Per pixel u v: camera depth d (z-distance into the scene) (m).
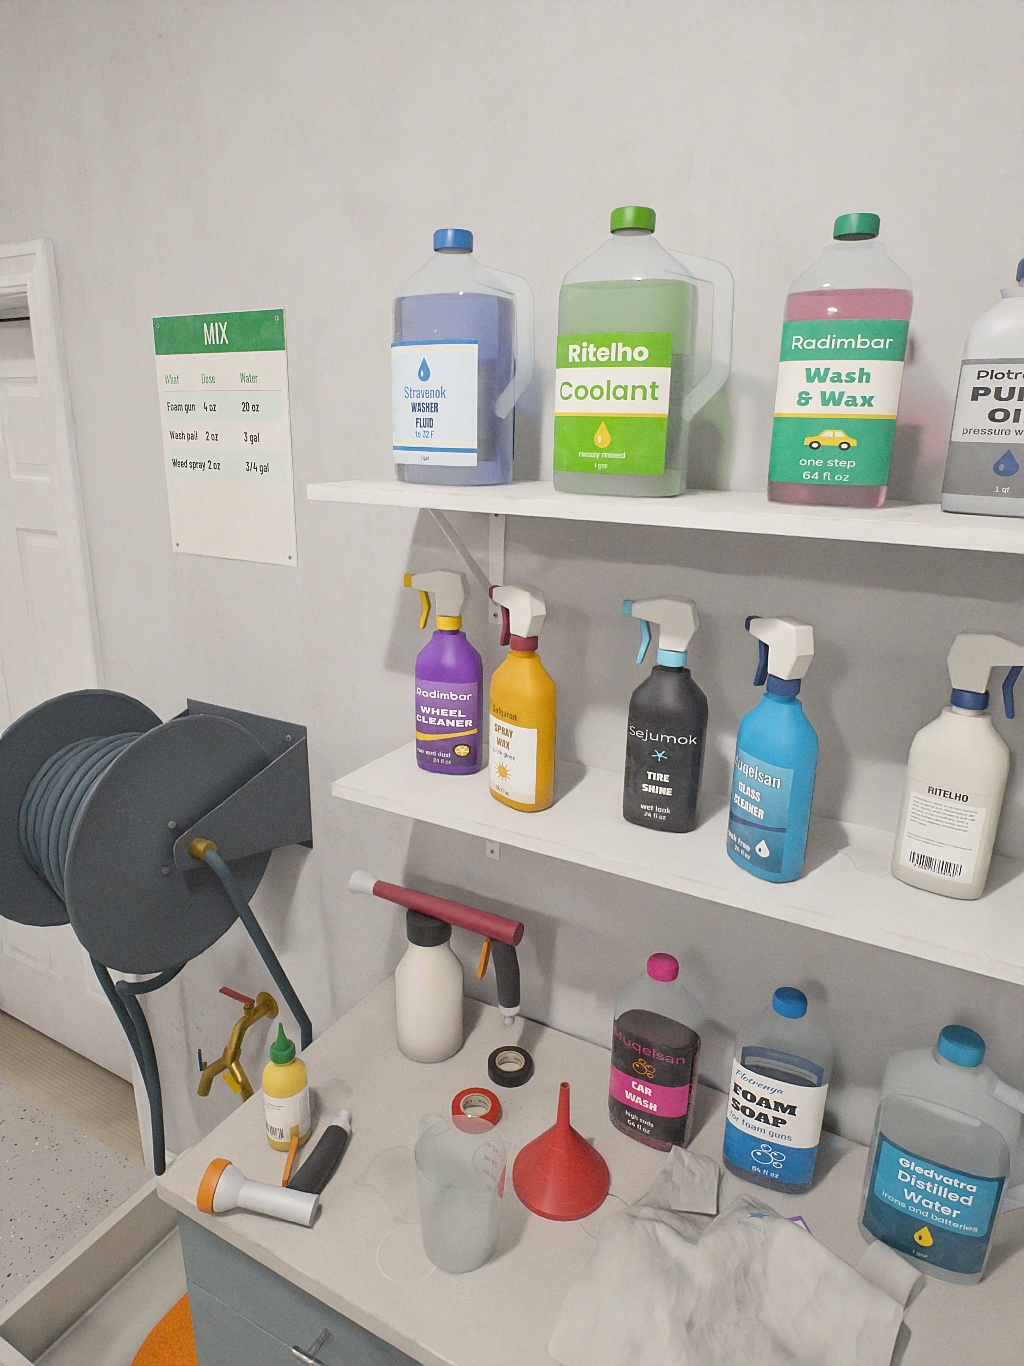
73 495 1.626
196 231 1.346
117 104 1.361
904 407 0.930
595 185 1.031
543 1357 0.881
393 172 1.156
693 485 1.064
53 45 1.397
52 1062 2.499
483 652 1.278
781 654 0.884
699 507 0.818
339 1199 1.061
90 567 1.680
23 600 2.086
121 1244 1.809
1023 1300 0.944
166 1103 2.044
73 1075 2.451
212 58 1.252
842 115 0.890
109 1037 2.405
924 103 0.853
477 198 1.108
